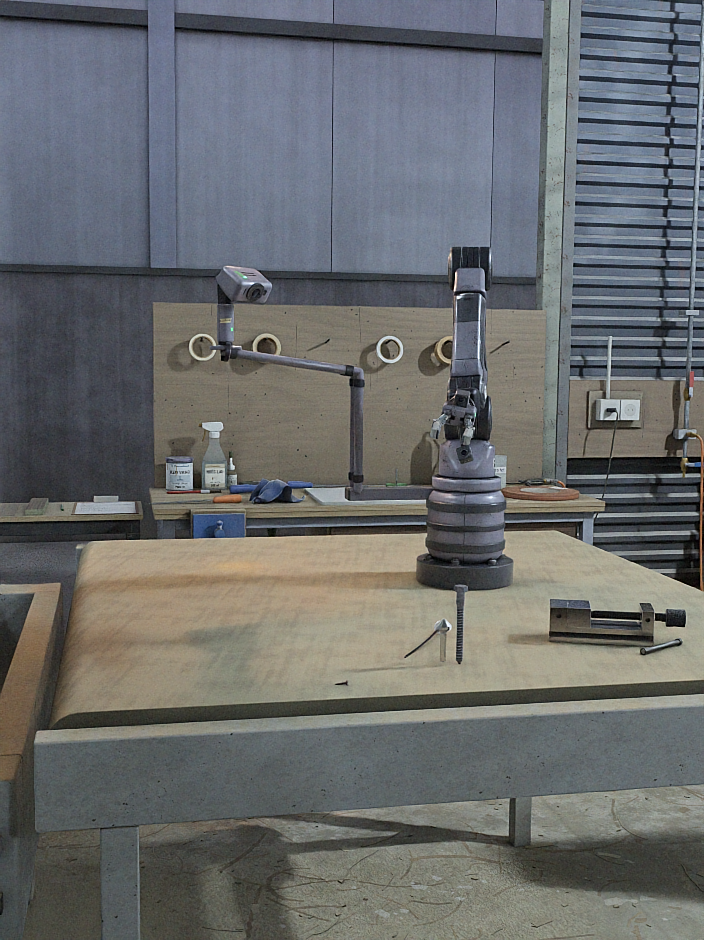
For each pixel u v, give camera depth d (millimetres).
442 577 2308
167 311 4264
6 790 1523
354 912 2803
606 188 4697
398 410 4489
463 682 1655
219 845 3173
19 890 1553
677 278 4801
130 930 1487
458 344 1989
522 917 2787
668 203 4736
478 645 1865
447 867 3054
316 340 4391
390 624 2002
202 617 2039
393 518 3961
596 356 4770
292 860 3085
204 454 4352
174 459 4192
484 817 3385
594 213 4699
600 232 4713
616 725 1598
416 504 3946
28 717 1780
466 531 2302
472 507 2295
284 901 2855
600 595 2263
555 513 4083
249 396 4362
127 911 1483
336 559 2622
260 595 2227
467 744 1555
